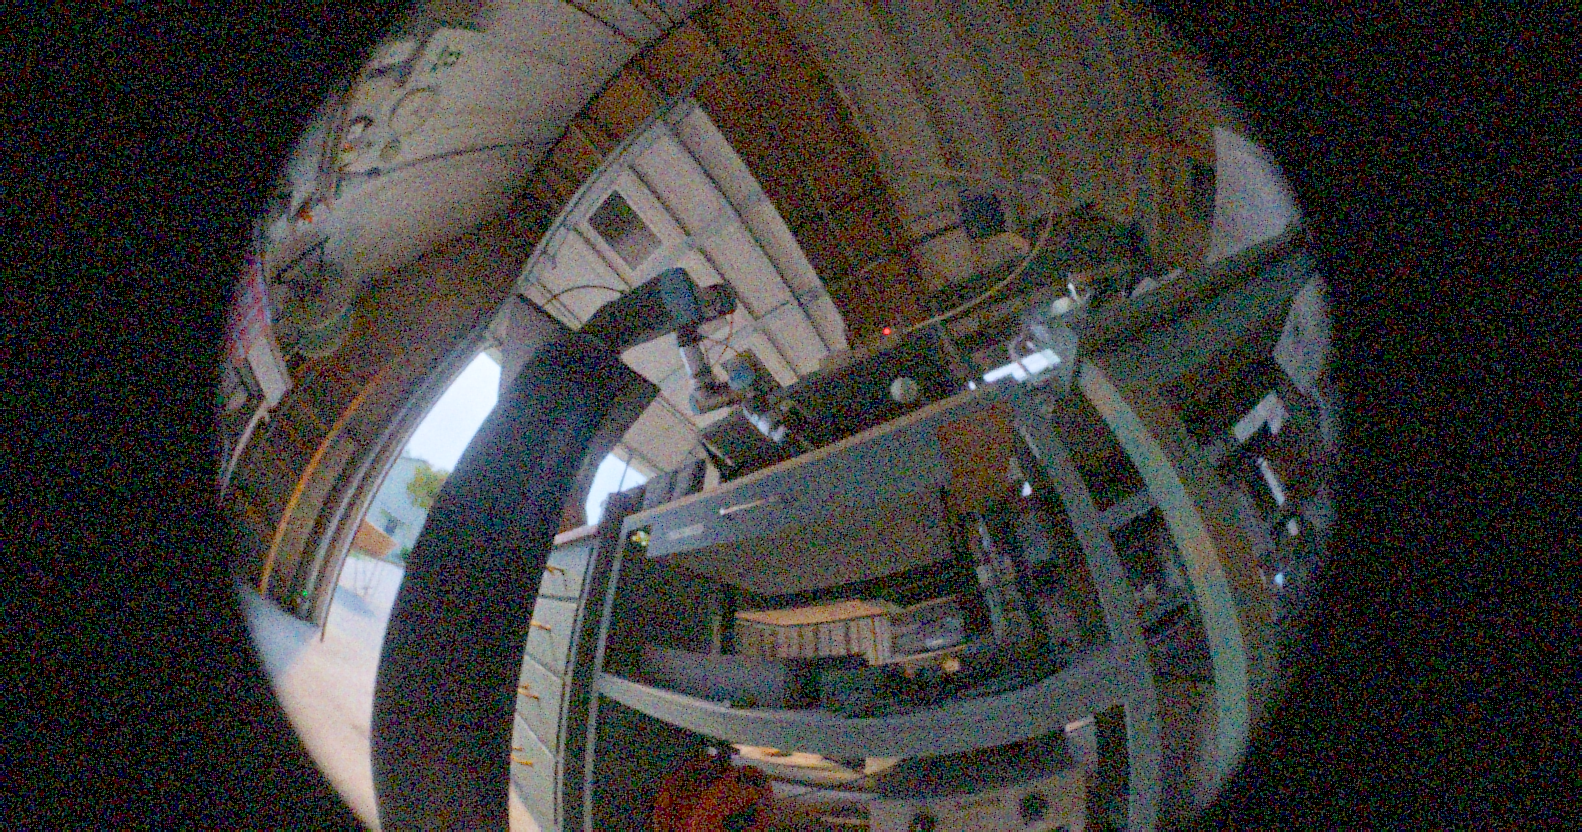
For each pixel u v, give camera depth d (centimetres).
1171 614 79.5
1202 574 7.2
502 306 146.3
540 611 59.9
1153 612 75.8
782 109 179.6
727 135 197.1
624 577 63.3
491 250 150.8
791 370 221.5
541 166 147.7
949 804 13.6
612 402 35.7
